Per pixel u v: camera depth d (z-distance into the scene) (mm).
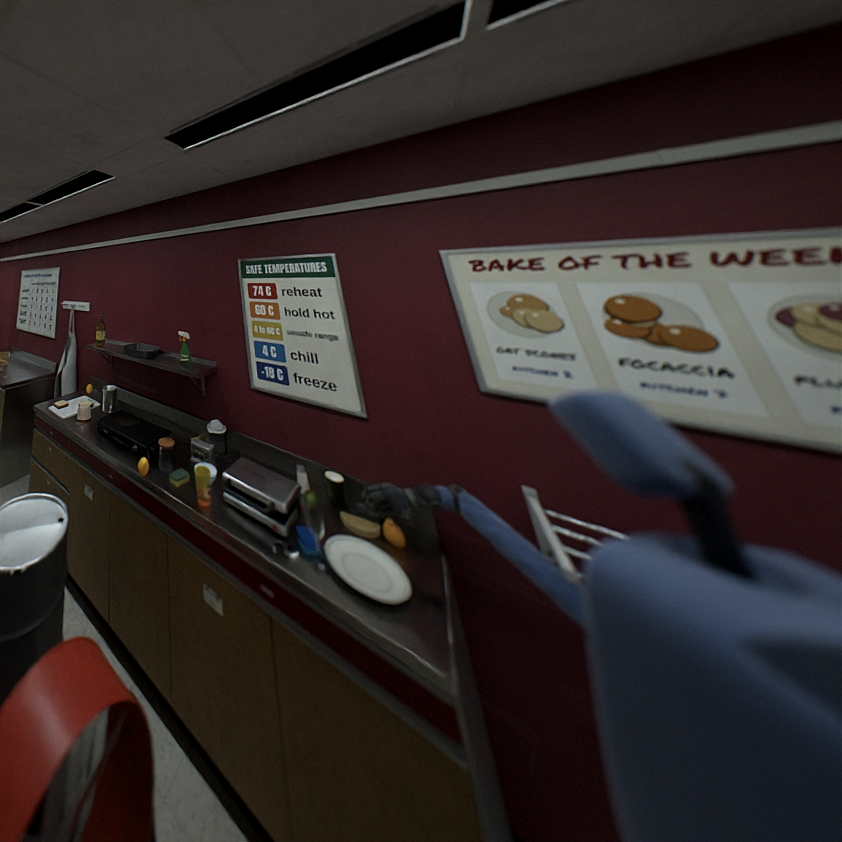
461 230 1313
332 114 1312
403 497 1173
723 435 860
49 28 859
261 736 1027
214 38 898
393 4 791
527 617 1027
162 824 1041
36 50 940
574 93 1163
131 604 1487
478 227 1279
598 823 883
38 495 1673
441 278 1330
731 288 885
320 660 957
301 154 1726
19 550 1346
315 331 1631
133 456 1742
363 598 956
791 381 808
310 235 1750
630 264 1007
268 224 1944
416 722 807
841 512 747
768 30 880
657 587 409
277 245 1877
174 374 2248
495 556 1095
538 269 1140
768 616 366
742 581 418
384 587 984
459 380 1236
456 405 1229
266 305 1846
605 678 437
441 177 1392
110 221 3198
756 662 342
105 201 2704
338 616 931
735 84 942
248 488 1305
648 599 406
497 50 951
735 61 949
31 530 1454
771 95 901
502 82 1106
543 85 1124
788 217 853
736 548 428
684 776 371
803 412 791
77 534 1852
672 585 407
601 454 524
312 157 1769
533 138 1216
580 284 1068
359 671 902
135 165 1874
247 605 1130
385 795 814
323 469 1484
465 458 1187
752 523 814
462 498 1091
